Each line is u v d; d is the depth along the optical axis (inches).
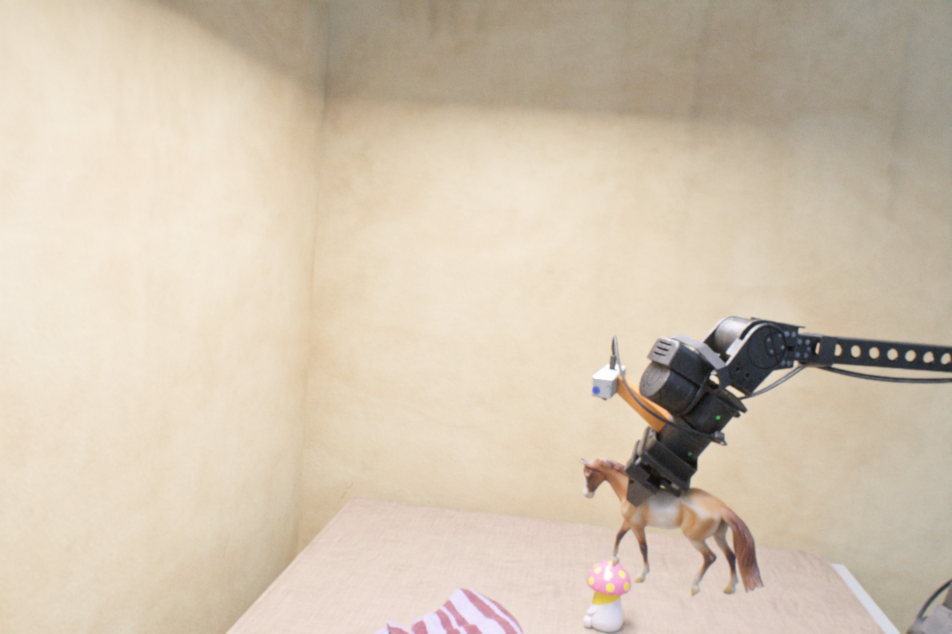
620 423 78.88
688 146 75.70
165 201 52.34
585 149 77.05
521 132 77.76
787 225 75.08
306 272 79.75
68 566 45.67
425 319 80.70
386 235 80.51
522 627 56.41
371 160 80.06
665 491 38.42
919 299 74.03
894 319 74.48
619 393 38.71
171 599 58.22
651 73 75.60
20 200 39.12
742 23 74.09
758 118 74.61
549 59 76.79
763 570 70.43
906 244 73.77
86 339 45.37
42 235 40.92
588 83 76.48
